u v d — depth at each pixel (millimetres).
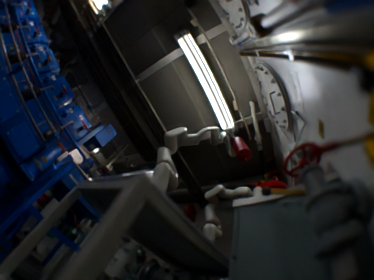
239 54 1221
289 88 523
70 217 803
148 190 298
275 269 164
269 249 221
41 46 1006
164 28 1508
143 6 1450
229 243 1549
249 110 1567
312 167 232
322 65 169
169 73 1747
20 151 599
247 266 214
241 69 1408
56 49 2304
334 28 119
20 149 603
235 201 432
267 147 1658
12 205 509
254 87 1308
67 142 1074
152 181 320
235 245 292
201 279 1027
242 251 261
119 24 1660
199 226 1872
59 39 1810
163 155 802
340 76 165
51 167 868
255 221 322
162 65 1627
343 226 78
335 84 192
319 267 92
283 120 676
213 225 839
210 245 397
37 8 1742
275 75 624
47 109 994
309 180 221
